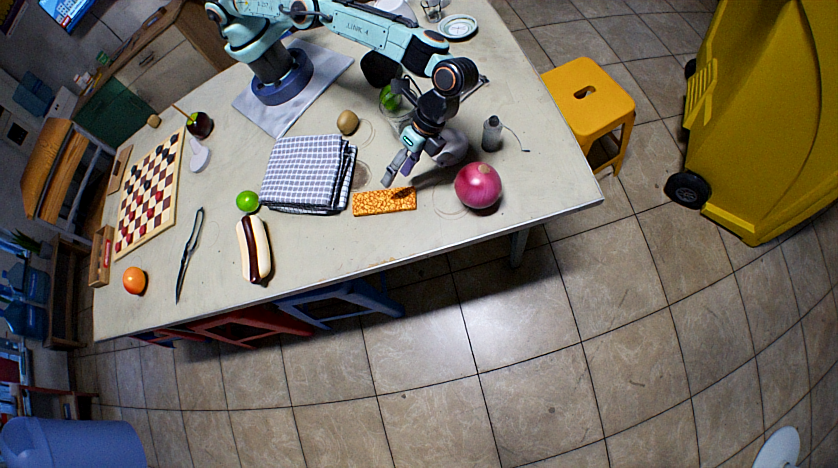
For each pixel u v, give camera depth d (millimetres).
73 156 967
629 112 899
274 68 697
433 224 593
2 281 1105
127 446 1199
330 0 423
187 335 1289
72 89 1534
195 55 1578
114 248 782
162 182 800
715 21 883
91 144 1290
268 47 637
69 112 1517
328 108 737
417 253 582
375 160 661
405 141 476
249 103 803
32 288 1258
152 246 744
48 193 865
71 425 918
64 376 1505
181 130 857
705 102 927
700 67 1064
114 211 857
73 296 1888
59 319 1655
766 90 529
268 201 616
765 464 658
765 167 723
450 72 379
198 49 1550
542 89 639
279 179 612
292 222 656
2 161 1154
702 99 955
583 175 564
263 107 781
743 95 607
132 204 817
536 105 629
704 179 1003
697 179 1013
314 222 645
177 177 788
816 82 363
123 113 1674
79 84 1430
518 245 965
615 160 1152
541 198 567
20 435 530
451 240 577
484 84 666
